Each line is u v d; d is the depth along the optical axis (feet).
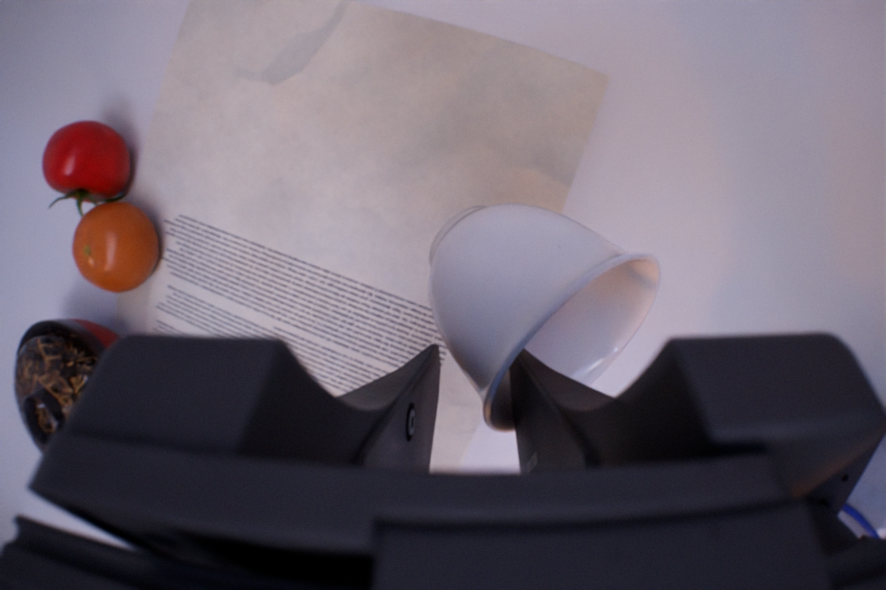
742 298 0.815
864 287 0.773
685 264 0.819
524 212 0.419
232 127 0.878
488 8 0.779
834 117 0.725
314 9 0.815
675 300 0.834
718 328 0.831
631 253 0.353
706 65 0.747
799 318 0.805
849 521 0.816
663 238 0.817
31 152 0.960
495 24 0.784
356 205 0.876
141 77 0.884
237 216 0.910
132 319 0.993
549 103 0.799
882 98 0.698
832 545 0.623
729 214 0.792
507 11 0.776
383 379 0.325
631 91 0.776
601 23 0.759
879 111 0.704
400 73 0.820
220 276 0.939
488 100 0.811
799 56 0.714
